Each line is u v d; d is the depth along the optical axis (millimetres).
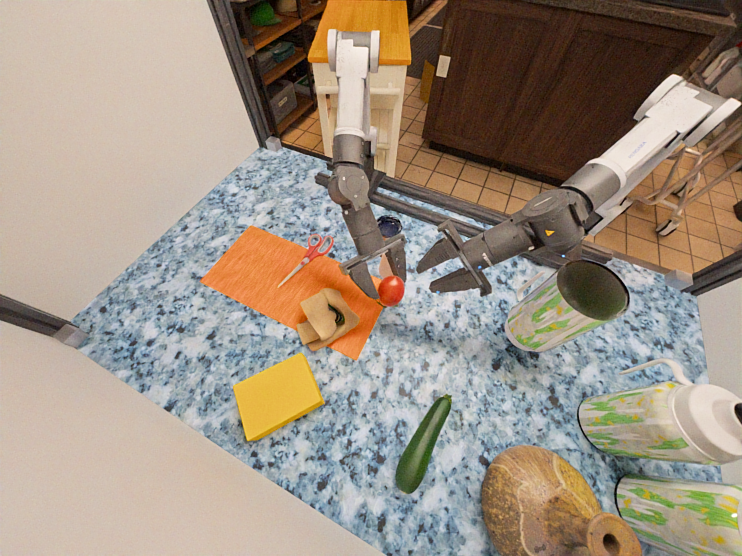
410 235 811
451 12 1523
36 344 512
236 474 450
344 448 538
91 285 684
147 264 755
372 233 505
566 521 377
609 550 330
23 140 486
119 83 581
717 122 346
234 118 878
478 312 687
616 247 1784
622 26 1279
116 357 625
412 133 2412
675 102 357
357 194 474
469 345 644
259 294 706
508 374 610
